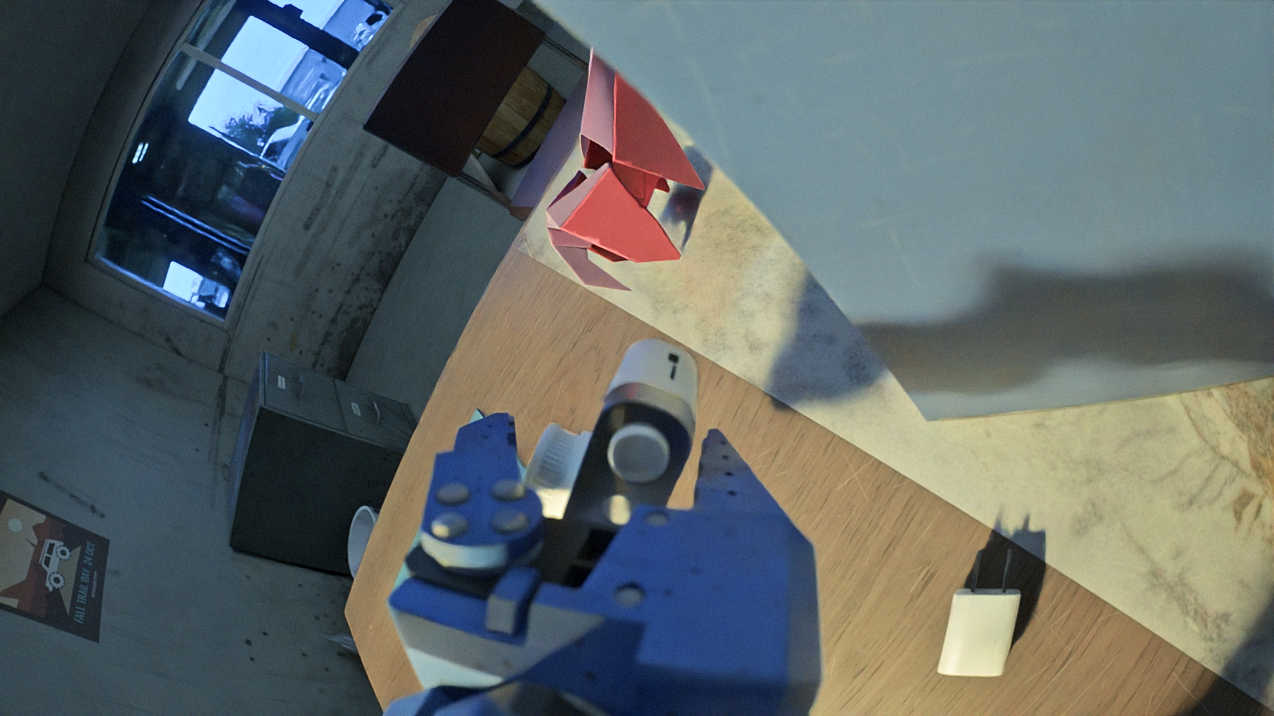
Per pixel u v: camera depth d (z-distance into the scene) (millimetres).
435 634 65
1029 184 60
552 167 988
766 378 251
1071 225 65
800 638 61
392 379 2310
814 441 225
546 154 1027
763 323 262
